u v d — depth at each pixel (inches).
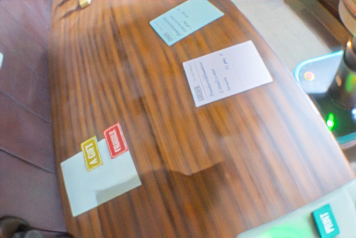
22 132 14.31
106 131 16.39
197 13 18.73
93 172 15.46
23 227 10.28
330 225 6.83
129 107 16.78
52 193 14.73
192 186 13.48
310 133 12.76
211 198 12.93
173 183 13.84
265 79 14.79
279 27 59.24
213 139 14.26
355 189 7.90
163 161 14.55
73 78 19.69
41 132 16.51
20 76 16.25
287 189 11.97
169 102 16.07
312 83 42.42
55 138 17.61
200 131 14.68
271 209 11.80
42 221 12.48
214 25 17.82
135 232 13.21
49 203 13.94
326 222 6.92
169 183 13.90
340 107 38.78
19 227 10.01
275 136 13.31
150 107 16.31
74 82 19.44
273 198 12.00
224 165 13.48
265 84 14.75
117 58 19.09
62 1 26.73
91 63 19.77
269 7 62.95
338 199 7.29
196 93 15.71
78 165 15.99
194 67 16.58
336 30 54.25
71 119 17.88
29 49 18.81
